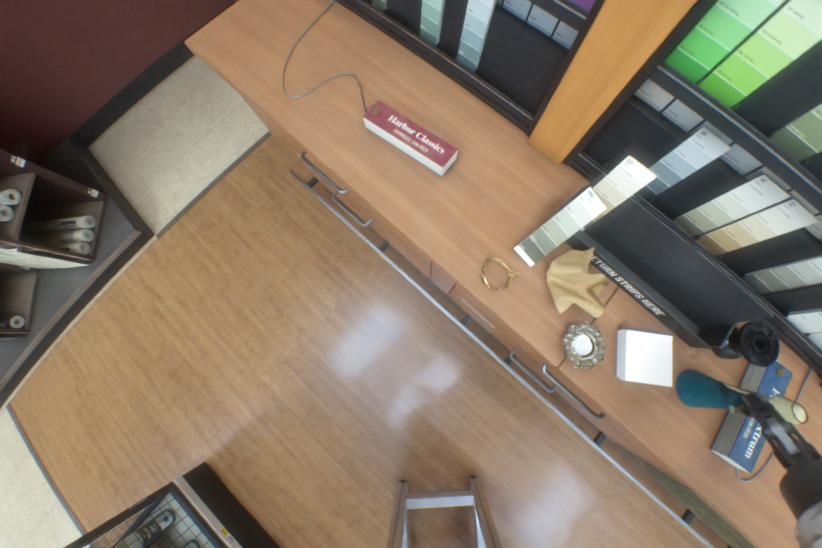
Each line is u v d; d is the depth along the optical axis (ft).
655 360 1.519
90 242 3.940
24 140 3.929
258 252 4.379
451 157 1.731
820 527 0.669
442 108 1.935
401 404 3.945
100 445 3.757
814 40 0.762
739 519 1.420
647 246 1.512
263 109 1.931
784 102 0.925
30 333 3.696
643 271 1.637
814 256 1.246
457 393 3.980
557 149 1.735
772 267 1.426
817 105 0.864
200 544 3.028
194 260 4.346
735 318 1.425
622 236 1.578
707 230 1.545
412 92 1.961
